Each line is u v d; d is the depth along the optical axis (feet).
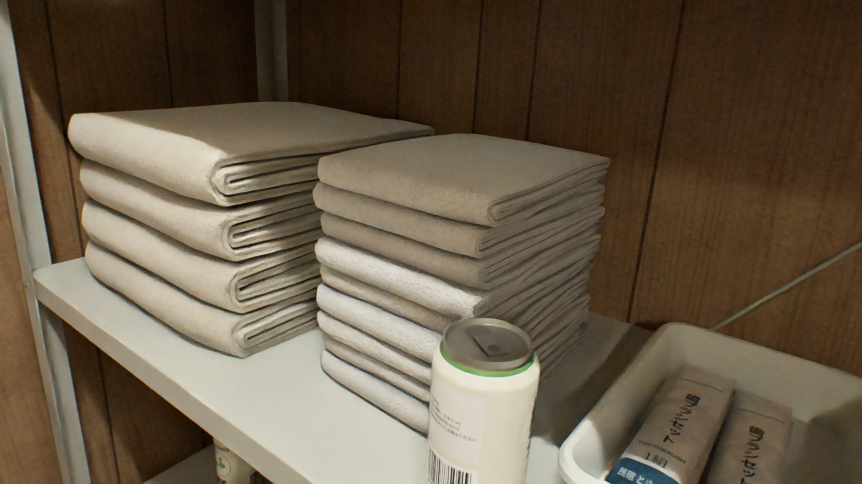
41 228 2.281
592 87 1.985
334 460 1.332
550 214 1.425
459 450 1.090
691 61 1.772
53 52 2.293
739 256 1.810
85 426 2.760
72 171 2.454
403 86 2.505
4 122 2.098
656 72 1.843
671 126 1.851
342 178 1.391
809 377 1.528
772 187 1.710
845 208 1.608
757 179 1.731
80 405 2.716
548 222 1.448
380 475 1.293
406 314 1.393
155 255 1.797
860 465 1.241
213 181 1.541
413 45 2.422
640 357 1.520
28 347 2.469
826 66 1.563
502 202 1.199
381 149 1.571
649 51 1.842
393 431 1.441
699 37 1.743
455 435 1.085
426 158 1.487
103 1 2.395
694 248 1.891
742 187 1.761
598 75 1.962
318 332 1.907
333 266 1.491
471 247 1.208
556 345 1.704
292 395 1.566
